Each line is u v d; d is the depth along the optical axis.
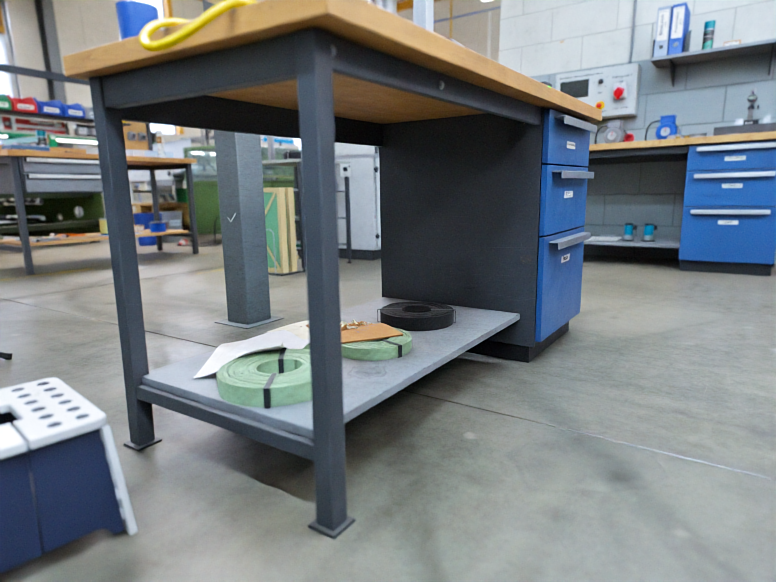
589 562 0.847
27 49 12.627
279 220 3.654
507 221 1.735
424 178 1.882
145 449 1.238
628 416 1.367
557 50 4.419
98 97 1.107
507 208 1.728
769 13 3.652
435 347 1.402
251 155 2.266
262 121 1.471
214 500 1.029
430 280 1.935
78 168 4.100
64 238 4.333
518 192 1.699
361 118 1.784
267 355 1.229
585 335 2.100
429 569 0.834
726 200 3.365
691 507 0.988
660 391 1.529
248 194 2.270
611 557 0.858
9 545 0.816
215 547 0.896
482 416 1.376
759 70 3.722
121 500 0.919
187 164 4.891
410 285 1.988
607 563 0.845
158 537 0.926
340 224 4.492
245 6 0.800
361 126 1.840
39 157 3.959
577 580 0.810
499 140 1.708
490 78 1.171
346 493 1.041
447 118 1.797
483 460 1.157
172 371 1.255
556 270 1.819
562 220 1.825
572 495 1.025
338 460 0.913
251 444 1.248
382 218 2.011
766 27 3.670
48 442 0.838
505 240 1.749
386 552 0.873
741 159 3.292
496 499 1.014
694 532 0.919
